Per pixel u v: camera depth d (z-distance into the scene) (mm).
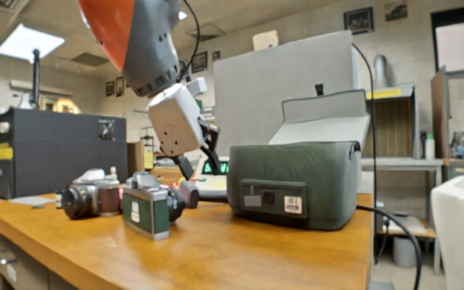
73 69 5012
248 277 280
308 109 739
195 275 288
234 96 1019
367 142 2724
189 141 468
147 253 353
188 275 288
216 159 502
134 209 454
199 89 498
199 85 497
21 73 4336
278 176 468
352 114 663
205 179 855
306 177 435
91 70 5168
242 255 342
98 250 360
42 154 876
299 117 763
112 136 1262
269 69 937
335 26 3000
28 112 836
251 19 3420
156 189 414
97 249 364
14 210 605
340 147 422
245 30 3678
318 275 275
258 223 491
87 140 1035
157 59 406
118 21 363
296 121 771
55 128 920
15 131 798
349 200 437
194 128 456
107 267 305
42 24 3130
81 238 410
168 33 428
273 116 930
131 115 5110
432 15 2444
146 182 449
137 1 364
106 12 355
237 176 534
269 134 939
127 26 369
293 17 3286
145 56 396
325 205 416
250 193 498
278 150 474
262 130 954
